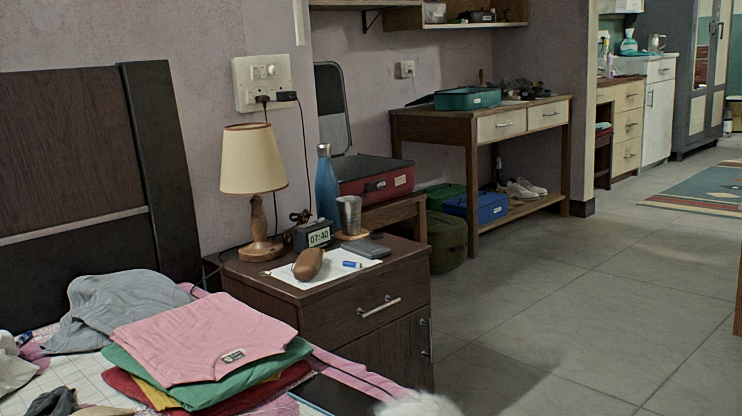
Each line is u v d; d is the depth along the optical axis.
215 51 1.570
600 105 3.891
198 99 1.555
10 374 1.043
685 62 4.593
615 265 2.750
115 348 1.042
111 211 1.355
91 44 1.358
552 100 3.209
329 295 1.360
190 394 0.884
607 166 4.044
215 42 1.566
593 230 3.264
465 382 1.878
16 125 1.216
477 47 3.609
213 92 1.582
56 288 1.297
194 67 1.536
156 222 1.420
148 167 1.394
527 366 1.947
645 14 4.729
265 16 1.658
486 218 3.037
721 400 1.704
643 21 4.751
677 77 4.658
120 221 1.372
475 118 2.793
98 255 1.349
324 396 0.936
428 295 1.606
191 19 1.512
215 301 1.167
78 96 1.294
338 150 2.769
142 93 1.376
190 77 1.532
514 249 3.047
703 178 4.223
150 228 1.424
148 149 1.391
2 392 0.999
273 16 1.676
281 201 1.783
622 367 1.905
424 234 2.586
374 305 1.465
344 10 2.846
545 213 3.640
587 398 1.754
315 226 1.580
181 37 1.501
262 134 1.468
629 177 4.411
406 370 1.585
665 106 4.584
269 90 1.655
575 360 1.965
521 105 3.011
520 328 2.207
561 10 3.332
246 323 1.081
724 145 5.373
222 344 1.014
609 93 3.914
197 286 1.531
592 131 3.433
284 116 1.748
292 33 1.727
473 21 3.258
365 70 3.012
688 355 1.950
